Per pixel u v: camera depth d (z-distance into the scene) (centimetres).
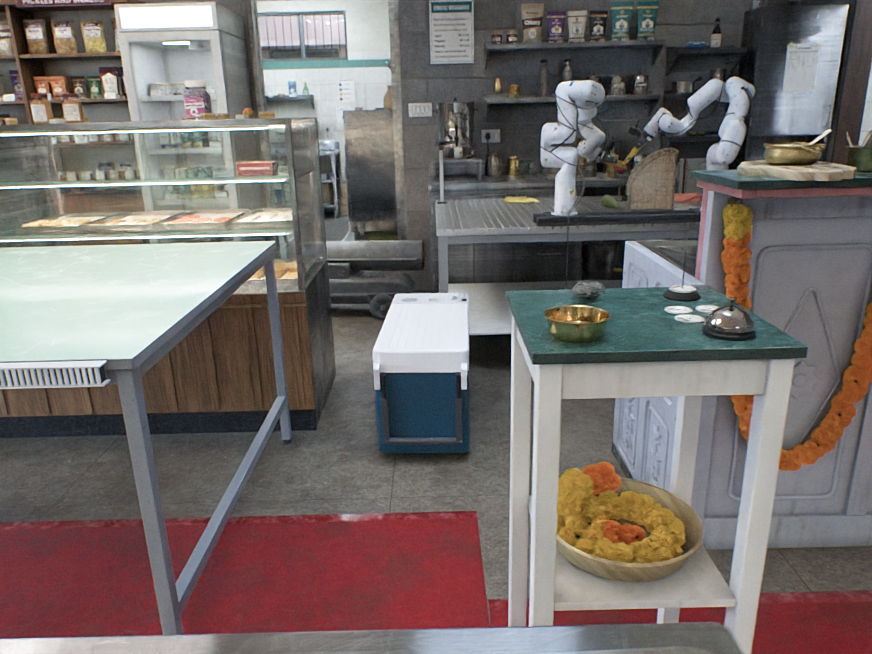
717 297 137.4
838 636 170.8
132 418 139.3
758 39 439.1
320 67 894.3
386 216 629.8
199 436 288.2
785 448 197.1
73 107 274.3
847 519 203.0
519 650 51.2
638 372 111.3
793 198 173.6
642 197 357.1
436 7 454.5
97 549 213.0
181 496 242.6
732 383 112.0
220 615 183.3
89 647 52.6
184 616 183.3
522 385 147.9
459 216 358.0
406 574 197.8
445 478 250.2
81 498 242.9
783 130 454.8
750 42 449.8
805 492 201.7
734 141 304.5
